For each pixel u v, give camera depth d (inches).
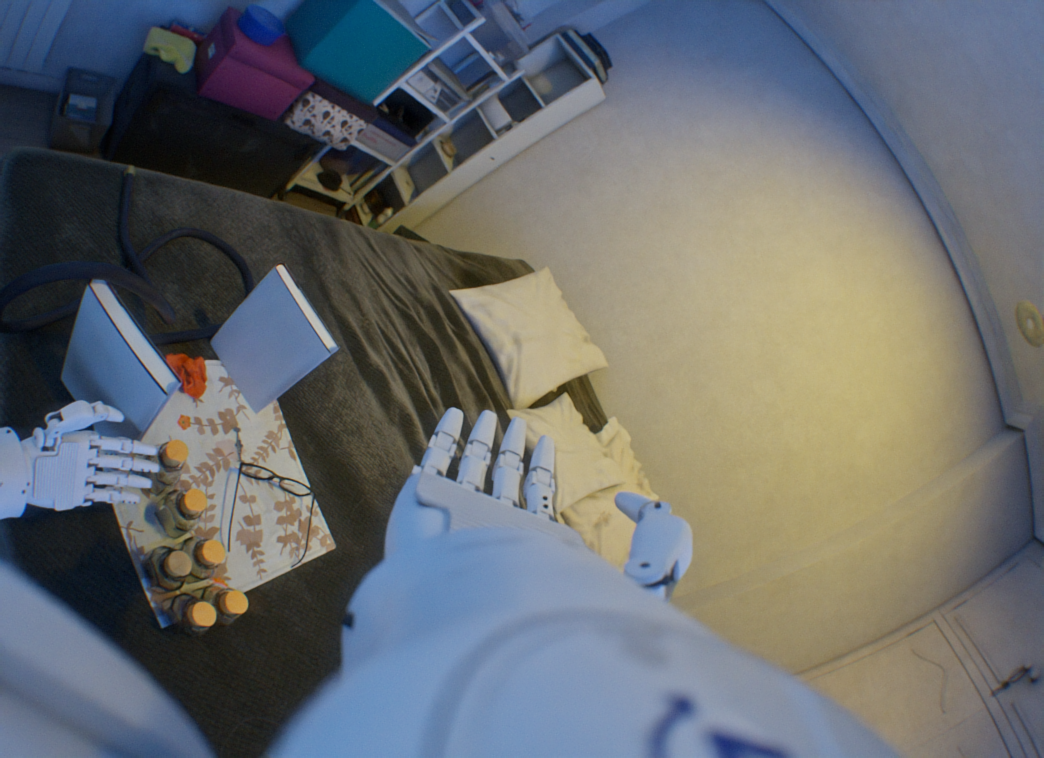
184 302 24.02
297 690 18.56
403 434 38.16
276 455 25.90
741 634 60.68
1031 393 35.06
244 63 37.82
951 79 27.29
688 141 66.04
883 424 55.39
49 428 9.49
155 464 15.20
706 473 68.86
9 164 12.99
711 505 68.63
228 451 22.91
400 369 41.95
